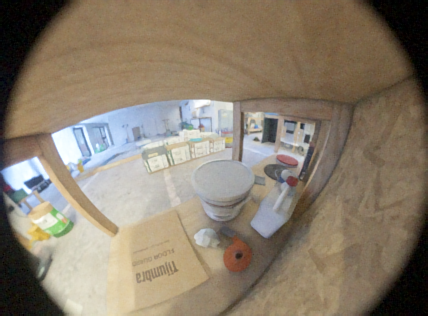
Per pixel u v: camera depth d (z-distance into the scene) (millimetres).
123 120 3963
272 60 81
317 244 81
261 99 353
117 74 59
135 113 4365
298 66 72
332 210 101
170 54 69
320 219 131
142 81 114
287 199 267
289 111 272
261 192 580
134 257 166
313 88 117
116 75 60
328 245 53
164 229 337
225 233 327
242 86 229
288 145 2065
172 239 297
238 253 242
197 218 428
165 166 1292
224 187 331
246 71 134
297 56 53
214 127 3237
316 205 204
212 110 3017
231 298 93
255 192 588
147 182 1003
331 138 165
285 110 284
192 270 184
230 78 176
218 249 277
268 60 84
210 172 427
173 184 1001
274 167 843
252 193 582
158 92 205
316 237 100
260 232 312
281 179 486
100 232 262
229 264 204
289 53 54
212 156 1729
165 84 166
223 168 456
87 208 130
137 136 4728
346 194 75
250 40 51
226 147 2142
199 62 103
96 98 75
